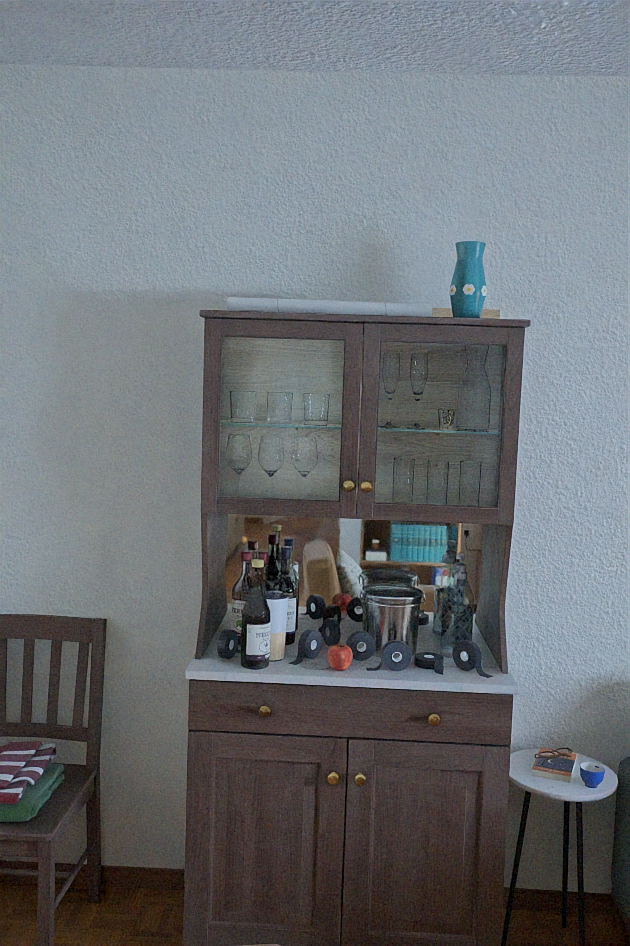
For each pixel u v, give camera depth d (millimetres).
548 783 2587
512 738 2889
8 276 2810
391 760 2486
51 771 2687
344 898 2531
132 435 2843
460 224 2737
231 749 2502
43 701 2942
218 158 2747
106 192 2771
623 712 2866
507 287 2750
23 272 2806
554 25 2325
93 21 2400
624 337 2750
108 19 2382
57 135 2761
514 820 2916
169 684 2919
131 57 2651
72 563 2892
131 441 2845
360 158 2730
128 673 2921
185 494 2855
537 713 2878
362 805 2502
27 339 2827
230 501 2565
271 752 2498
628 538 2810
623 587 2826
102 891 2959
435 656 2605
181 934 2744
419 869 2515
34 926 2764
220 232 2769
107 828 2976
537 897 2926
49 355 2829
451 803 2492
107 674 2924
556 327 2755
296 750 2495
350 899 2531
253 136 2737
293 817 2515
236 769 2511
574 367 2765
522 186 2718
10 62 2736
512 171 2715
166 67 2723
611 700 2864
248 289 2783
